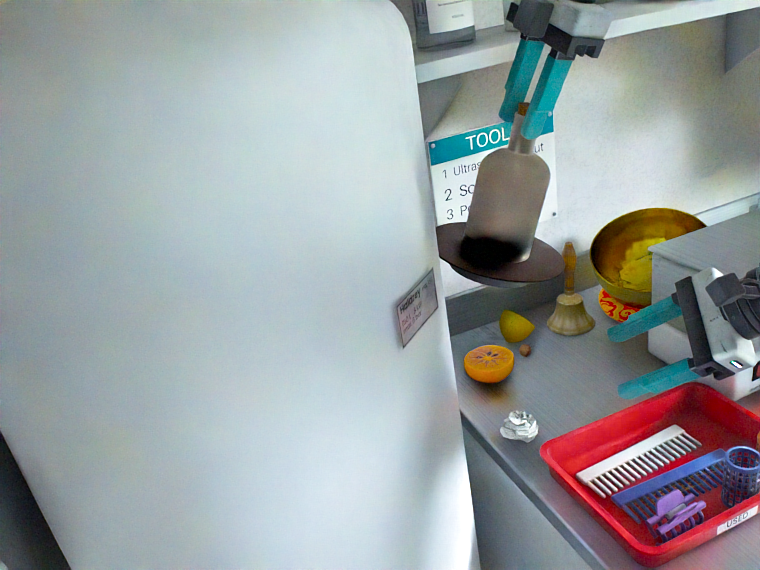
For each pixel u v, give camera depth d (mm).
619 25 886
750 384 913
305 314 509
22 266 457
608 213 1263
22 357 500
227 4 469
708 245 953
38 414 527
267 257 479
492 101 1092
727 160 1327
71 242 445
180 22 447
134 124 418
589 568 777
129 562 586
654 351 1036
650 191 1281
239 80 433
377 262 546
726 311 693
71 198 431
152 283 461
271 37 450
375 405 580
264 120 448
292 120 460
